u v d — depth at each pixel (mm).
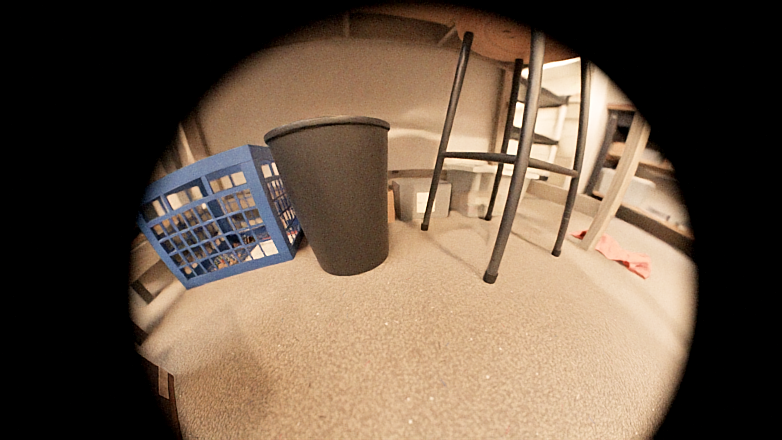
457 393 175
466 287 316
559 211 861
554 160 1241
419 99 543
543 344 216
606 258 427
